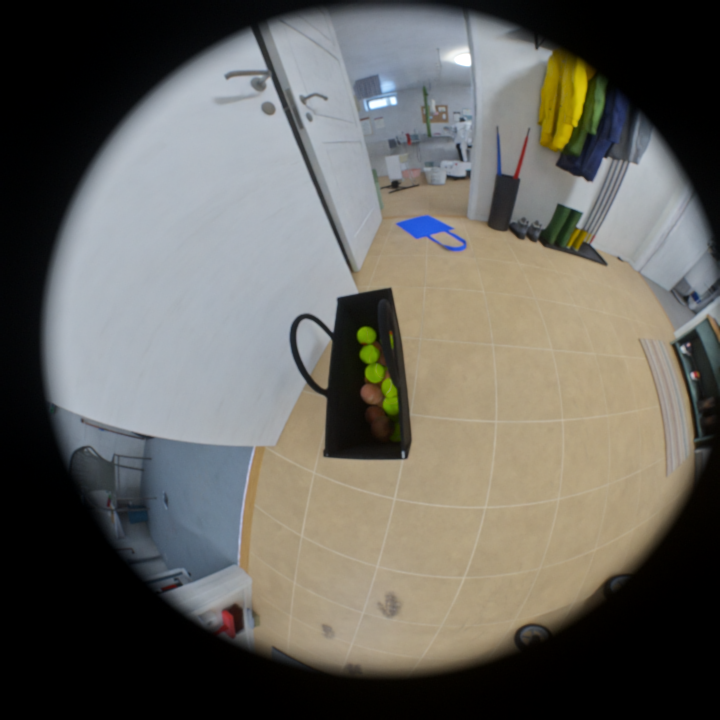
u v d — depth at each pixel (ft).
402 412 0.965
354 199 2.795
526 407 1.639
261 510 1.396
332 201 2.107
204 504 1.314
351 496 1.503
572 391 1.520
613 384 1.279
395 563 0.948
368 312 1.756
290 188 1.178
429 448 1.683
